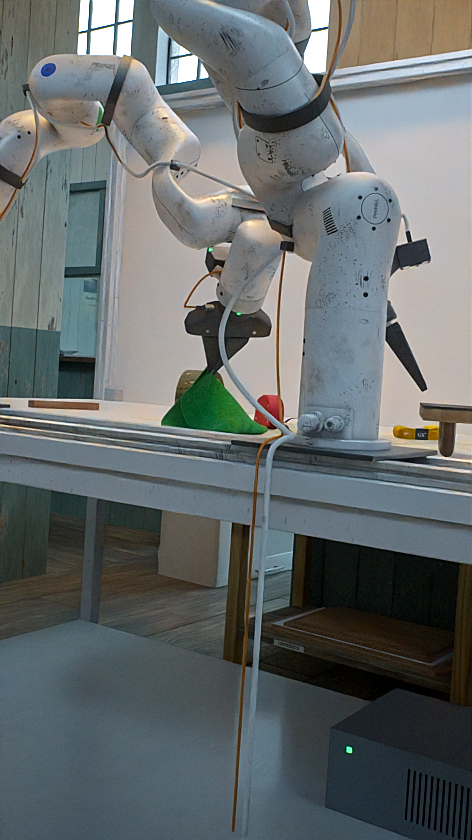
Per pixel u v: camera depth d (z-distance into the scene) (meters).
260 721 1.937
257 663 0.952
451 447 1.300
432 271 2.091
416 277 2.113
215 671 2.242
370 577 3.180
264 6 1.105
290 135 0.996
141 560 4.566
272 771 1.697
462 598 2.482
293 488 0.997
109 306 2.595
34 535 4.068
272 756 1.764
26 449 1.232
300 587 3.259
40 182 3.963
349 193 1.004
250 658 3.110
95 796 1.553
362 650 2.723
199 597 3.901
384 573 3.148
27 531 4.033
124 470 1.133
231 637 2.934
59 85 1.391
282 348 2.313
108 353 2.604
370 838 1.472
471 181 2.043
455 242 2.061
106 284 2.612
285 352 2.308
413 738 1.539
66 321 7.780
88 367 5.674
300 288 2.287
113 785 1.598
